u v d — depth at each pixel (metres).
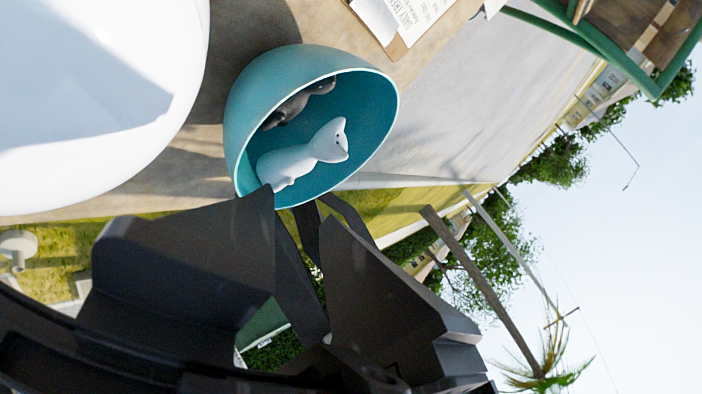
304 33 0.251
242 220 0.055
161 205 0.329
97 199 0.245
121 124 0.080
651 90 0.515
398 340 0.073
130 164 0.106
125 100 0.074
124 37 0.057
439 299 0.081
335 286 0.104
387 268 0.087
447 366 0.059
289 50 0.188
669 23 0.401
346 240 0.109
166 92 0.091
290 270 0.282
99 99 0.064
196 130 0.273
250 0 0.189
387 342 0.076
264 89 0.168
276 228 0.363
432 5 0.302
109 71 0.060
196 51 0.097
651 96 0.526
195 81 0.111
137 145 0.098
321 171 0.333
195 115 0.256
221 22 0.192
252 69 0.191
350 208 0.455
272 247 0.051
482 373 0.067
